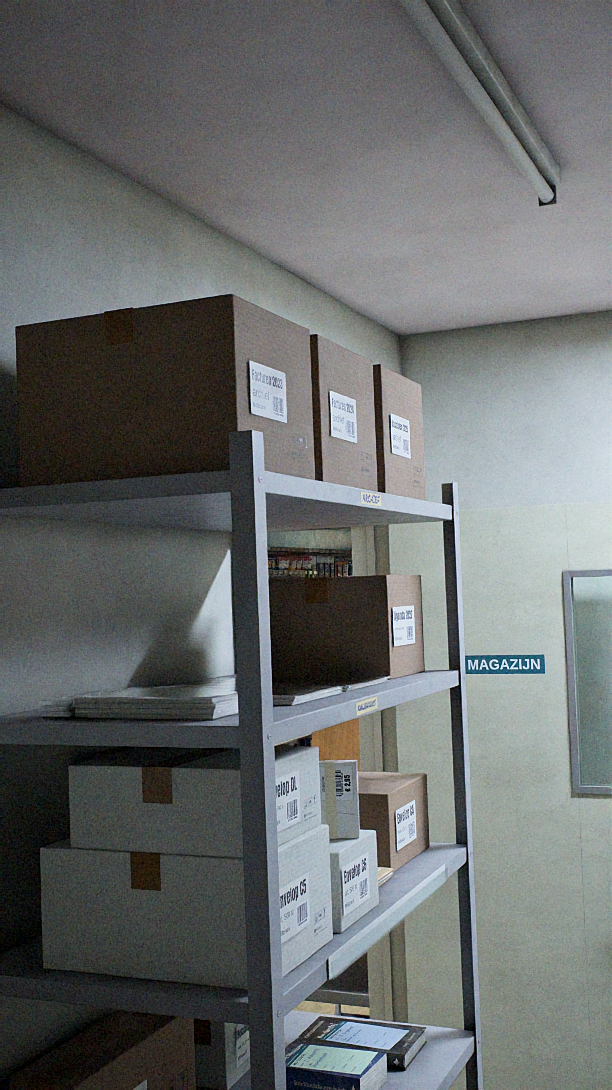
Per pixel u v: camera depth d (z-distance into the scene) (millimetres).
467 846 2427
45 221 2050
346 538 11511
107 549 2181
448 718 3521
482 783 3477
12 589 1915
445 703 3525
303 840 1735
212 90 1927
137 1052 1905
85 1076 1786
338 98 1976
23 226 1990
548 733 3405
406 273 3092
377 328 3653
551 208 2600
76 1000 1660
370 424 2137
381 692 2001
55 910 1725
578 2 1681
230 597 2635
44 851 1734
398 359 3831
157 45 1763
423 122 2092
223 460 1642
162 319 1686
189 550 2470
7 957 1794
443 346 3802
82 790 1717
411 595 2388
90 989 1651
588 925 3350
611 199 2554
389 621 2271
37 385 1772
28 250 2000
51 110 1983
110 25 1697
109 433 1717
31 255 2007
